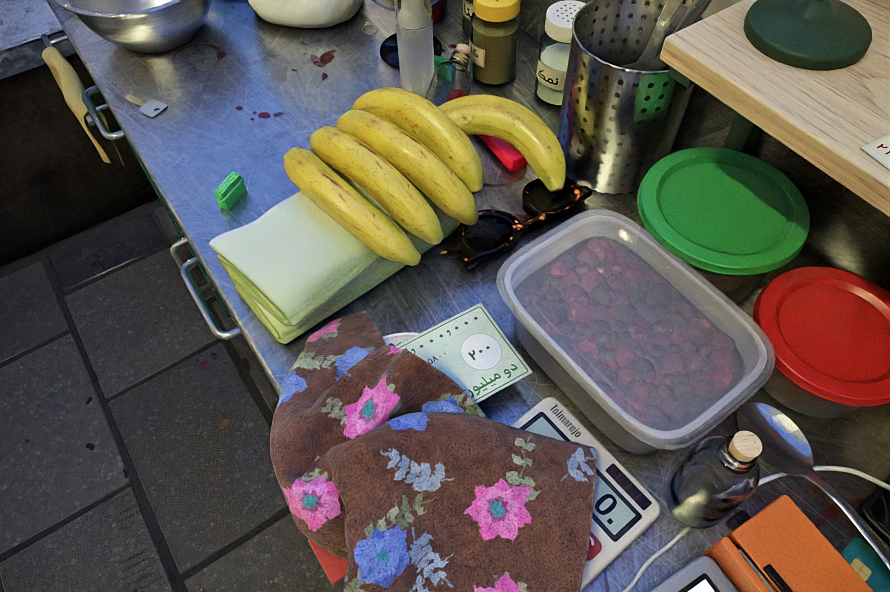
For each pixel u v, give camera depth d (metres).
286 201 0.515
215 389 1.469
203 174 0.621
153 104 0.678
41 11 1.394
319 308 0.508
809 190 0.529
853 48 0.370
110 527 1.296
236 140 0.648
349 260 0.487
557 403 0.462
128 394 1.464
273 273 0.474
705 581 0.379
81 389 1.473
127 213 1.785
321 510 0.390
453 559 0.396
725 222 0.491
